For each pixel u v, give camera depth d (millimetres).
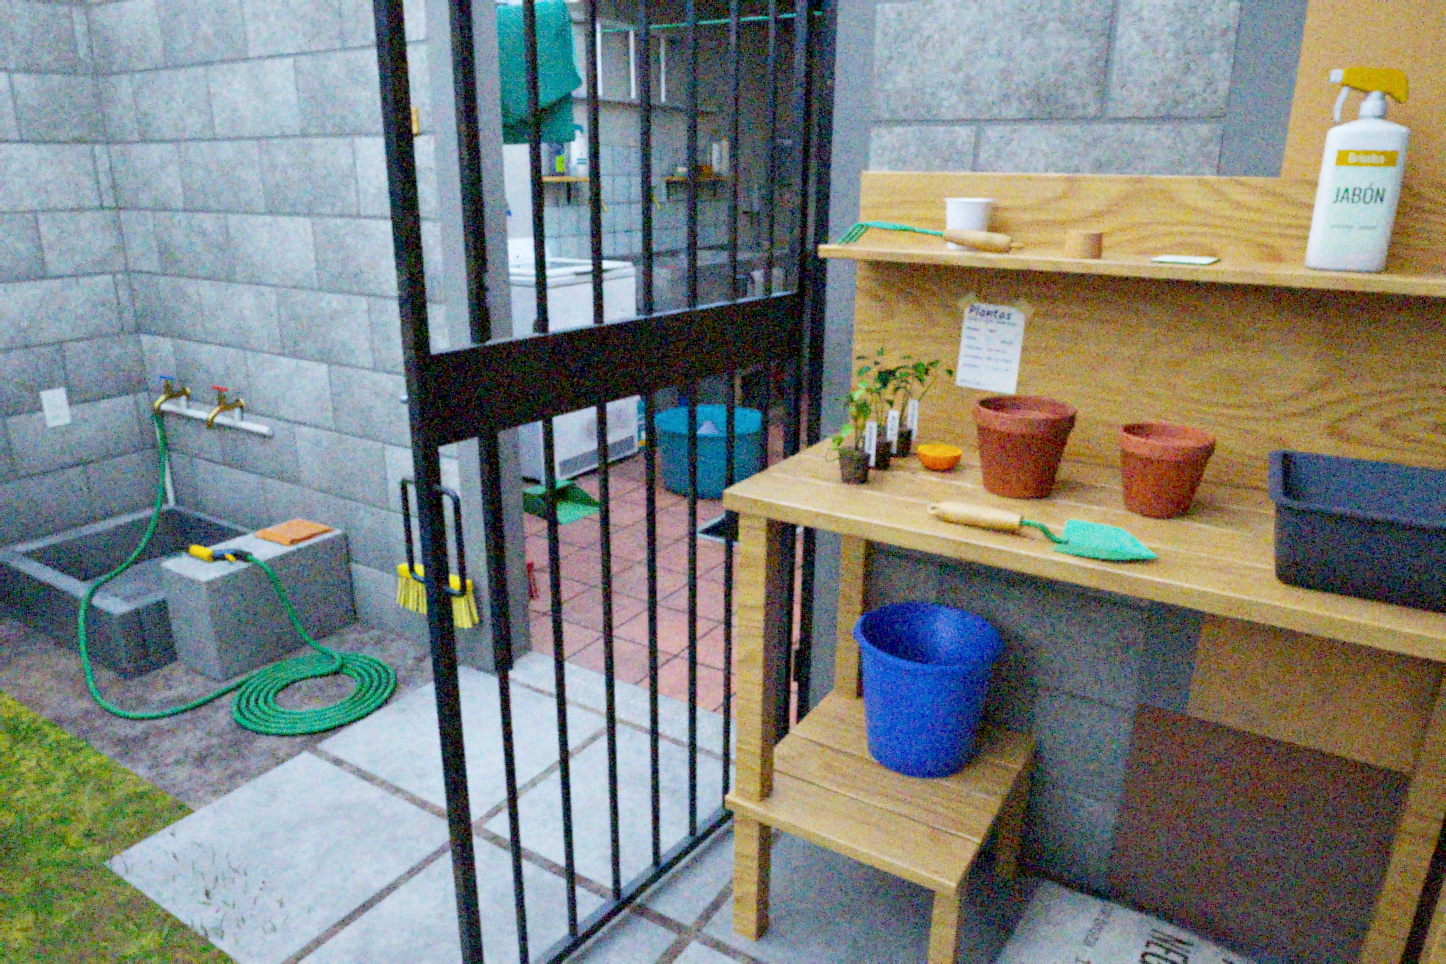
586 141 4910
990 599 1806
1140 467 1352
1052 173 1555
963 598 1835
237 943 1690
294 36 2414
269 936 1709
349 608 2889
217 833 1975
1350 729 1532
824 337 1852
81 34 2876
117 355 3133
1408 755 1496
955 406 1724
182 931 1717
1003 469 1434
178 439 3215
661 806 2082
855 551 1851
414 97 2250
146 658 2605
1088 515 1379
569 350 1367
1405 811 1452
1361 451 1407
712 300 4851
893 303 1736
